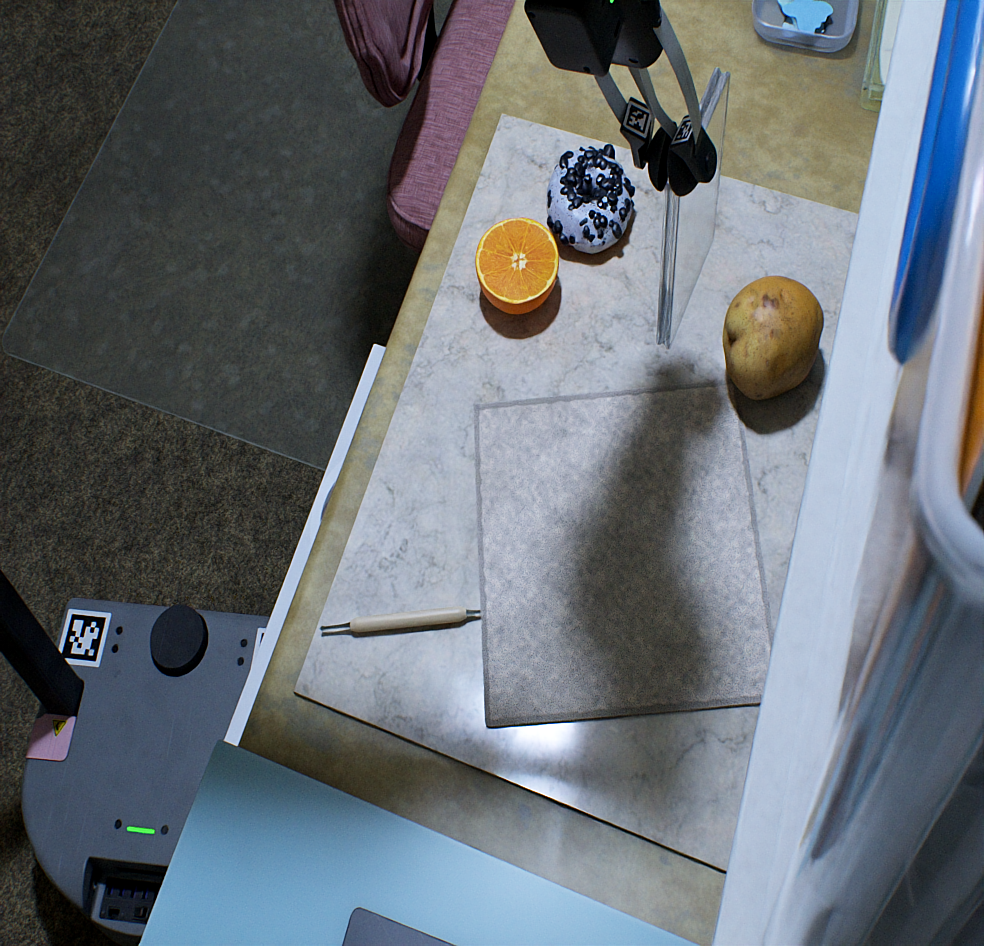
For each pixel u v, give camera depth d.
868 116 1.108
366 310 1.960
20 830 1.644
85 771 1.500
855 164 1.087
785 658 0.264
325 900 0.845
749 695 0.885
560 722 0.889
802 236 1.054
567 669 0.903
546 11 0.688
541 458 0.978
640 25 0.729
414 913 0.837
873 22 1.155
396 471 0.985
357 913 0.833
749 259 1.048
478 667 0.911
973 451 0.110
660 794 0.862
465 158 1.120
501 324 1.037
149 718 1.523
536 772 0.875
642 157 0.879
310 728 0.903
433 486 0.977
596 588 0.928
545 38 0.713
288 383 1.913
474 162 1.117
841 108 1.114
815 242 1.050
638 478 0.964
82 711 1.533
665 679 0.894
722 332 1.019
